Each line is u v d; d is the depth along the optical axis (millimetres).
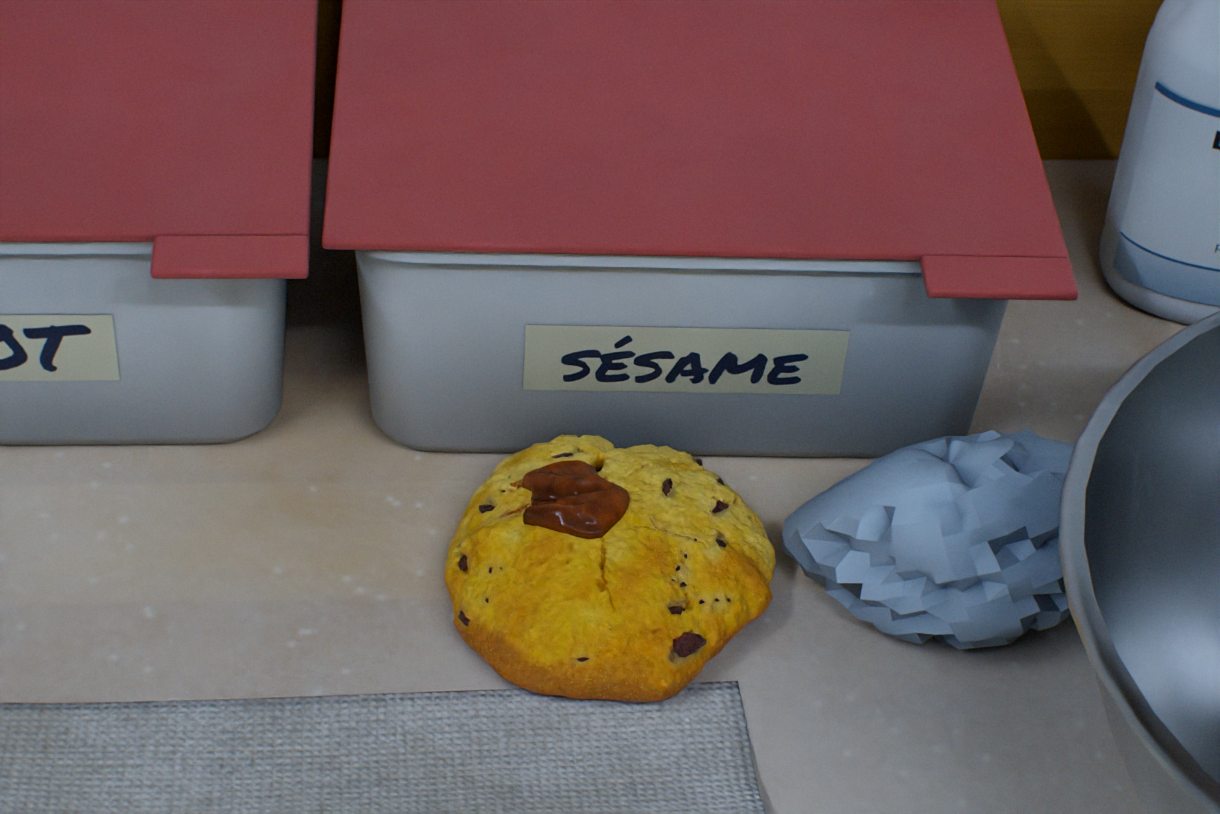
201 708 563
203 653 578
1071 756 569
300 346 663
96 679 570
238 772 548
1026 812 555
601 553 574
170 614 586
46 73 616
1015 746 570
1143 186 668
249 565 600
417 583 599
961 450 580
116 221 572
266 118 606
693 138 610
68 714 559
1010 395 665
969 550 563
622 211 586
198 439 627
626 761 557
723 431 628
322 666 577
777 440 631
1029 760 567
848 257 580
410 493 623
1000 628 569
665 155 604
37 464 623
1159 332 689
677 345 606
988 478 565
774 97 626
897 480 577
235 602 591
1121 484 528
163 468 624
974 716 576
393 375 612
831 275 592
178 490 619
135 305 592
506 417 622
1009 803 557
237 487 621
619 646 562
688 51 640
